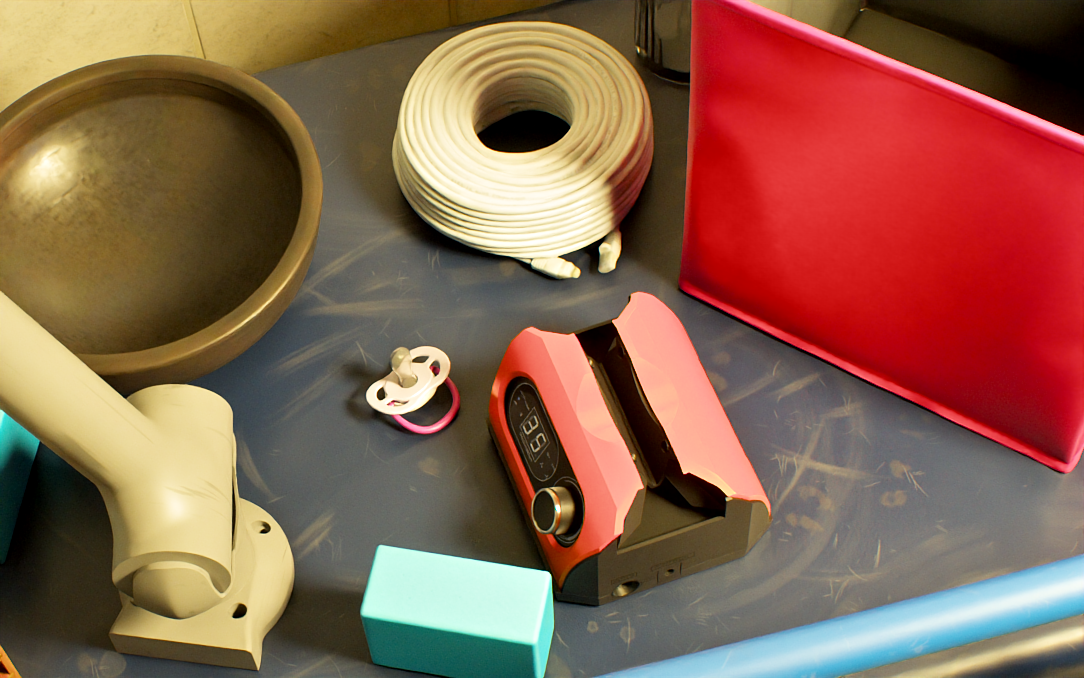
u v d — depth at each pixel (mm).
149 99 1273
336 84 1343
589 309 1211
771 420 1146
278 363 1226
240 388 1222
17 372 926
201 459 1039
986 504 1093
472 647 1047
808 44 950
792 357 1168
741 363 1172
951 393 1105
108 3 1427
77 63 1474
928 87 920
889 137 966
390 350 1218
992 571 1071
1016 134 906
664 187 1251
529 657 1039
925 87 921
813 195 1040
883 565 1085
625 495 1037
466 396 1192
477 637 1034
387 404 1198
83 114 1275
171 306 1245
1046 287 973
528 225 1197
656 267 1220
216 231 1262
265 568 1127
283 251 1210
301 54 1509
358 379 1211
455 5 1495
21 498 1197
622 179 1196
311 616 1127
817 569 1091
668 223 1236
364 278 1250
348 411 1200
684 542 1062
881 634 829
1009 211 951
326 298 1247
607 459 1050
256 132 1247
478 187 1202
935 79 913
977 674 1046
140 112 1278
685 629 1085
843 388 1151
